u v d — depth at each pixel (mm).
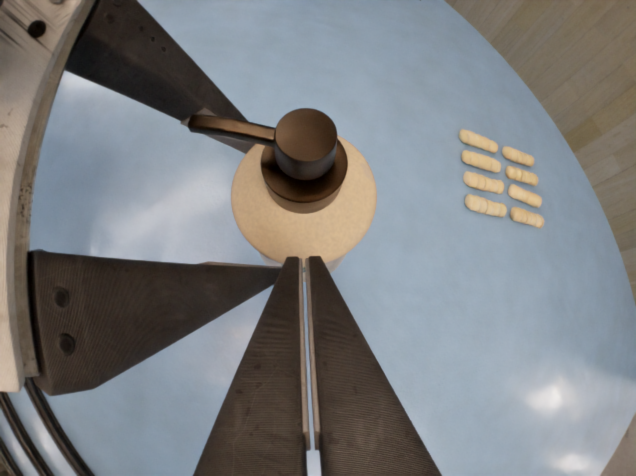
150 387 294
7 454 183
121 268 66
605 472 613
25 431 216
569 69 431
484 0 498
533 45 475
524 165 480
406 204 408
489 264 413
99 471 240
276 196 109
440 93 478
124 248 326
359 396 59
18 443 205
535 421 366
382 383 61
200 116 91
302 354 69
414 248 395
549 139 523
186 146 372
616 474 543
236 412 54
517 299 409
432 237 404
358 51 468
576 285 445
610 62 328
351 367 65
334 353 68
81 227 319
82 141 344
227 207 363
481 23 552
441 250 402
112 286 62
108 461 250
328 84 436
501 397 367
